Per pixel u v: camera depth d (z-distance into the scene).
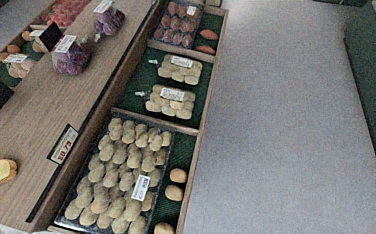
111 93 1.036
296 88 2.226
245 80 2.280
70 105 0.931
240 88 2.217
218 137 1.899
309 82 2.275
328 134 1.929
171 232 0.804
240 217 1.542
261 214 1.555
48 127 0.869
